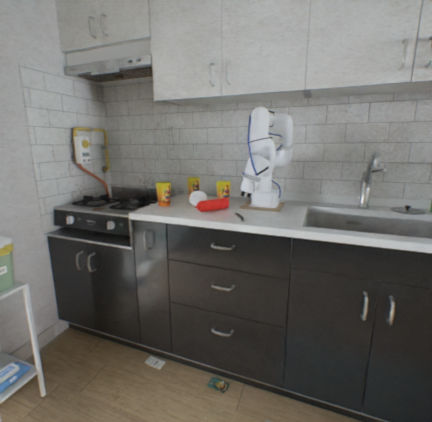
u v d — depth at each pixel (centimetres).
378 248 97.4
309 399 126.8
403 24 101.8
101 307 157.1
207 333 132.9
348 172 147.1
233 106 162.8
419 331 97.9
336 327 108.7
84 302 161.7
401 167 137.8
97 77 171.6
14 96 140.0
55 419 121.2
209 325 131.5
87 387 137.1
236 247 117.9
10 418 121.7
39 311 161.7
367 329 104.4
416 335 98.5
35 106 149.6
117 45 150.3
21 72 141.5
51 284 168.0
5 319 143.8
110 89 192.1
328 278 106.0
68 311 168.9
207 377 142.6
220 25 125.8
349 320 106.3
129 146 195.8
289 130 122.9
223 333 124.5
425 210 134.9
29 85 145.8
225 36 126.0
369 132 139.9
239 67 126.5
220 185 146.5
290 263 112.5
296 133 152.8
